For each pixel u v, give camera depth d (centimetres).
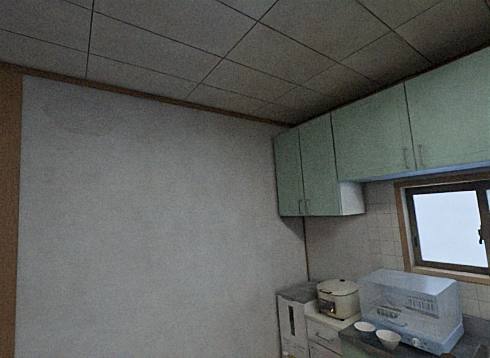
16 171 125.6
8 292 118.5
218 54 133.0
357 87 182.3
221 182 198.4
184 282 170.6
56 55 125.3
